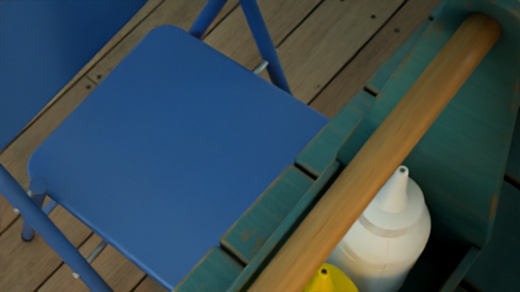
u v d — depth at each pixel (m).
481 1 0.348
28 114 0.789
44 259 1.434
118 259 1.415
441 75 0.340
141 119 1.005
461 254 0.555
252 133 0.974
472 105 0.411
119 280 1.396
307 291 0.439
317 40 1.579
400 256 0.481
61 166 0.988
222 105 0.999
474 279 0.583
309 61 1.558
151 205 0.946
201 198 0.942
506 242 0.593
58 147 1.002
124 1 0.823
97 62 1.633
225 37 1.613
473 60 0.346
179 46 1.051
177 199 0.945
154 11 1.668
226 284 0.607
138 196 0.954
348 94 1.511
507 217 0.602
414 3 1.590
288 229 0.553
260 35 1.011
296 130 0.968
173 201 0.945
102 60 1.626
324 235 0.314
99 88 1.036
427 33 0.391
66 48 0.792
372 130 0.505
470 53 0.345
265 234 0.622
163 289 1.377
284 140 0.964
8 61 0.749
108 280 1.398
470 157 0.451
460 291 0.581
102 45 0.824
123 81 1.036
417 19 1.571
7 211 1.491
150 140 0.989
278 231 0.553
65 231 1.455
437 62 0.346
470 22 0.353
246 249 0.618
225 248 0.627
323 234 0.314
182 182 0.955
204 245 0.913
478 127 0.423
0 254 1.451
